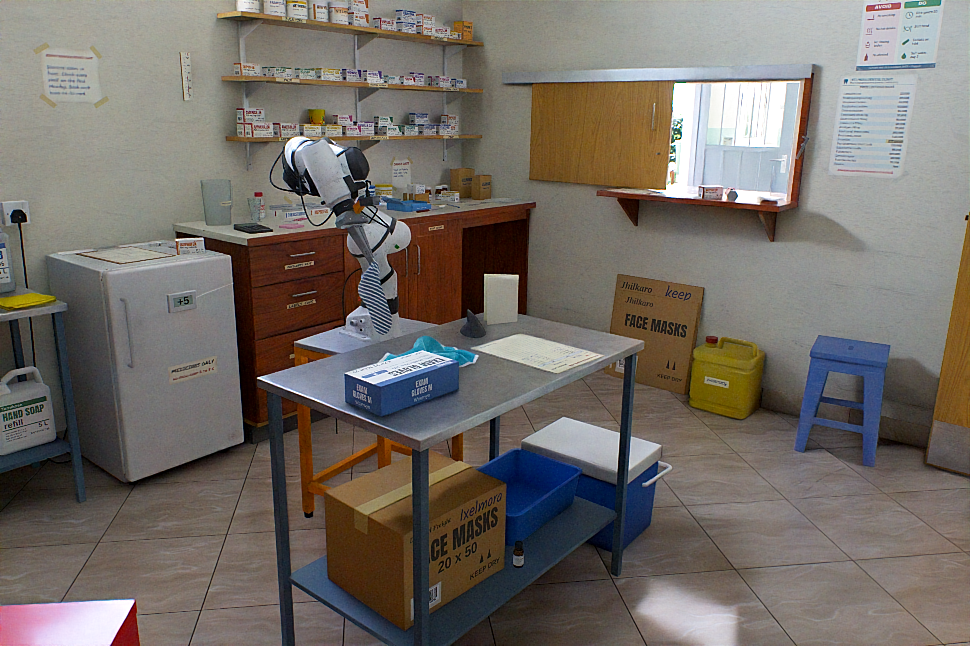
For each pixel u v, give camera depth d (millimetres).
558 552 2081
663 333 3956
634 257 4050
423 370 1673
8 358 2896
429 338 1990
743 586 2303
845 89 3245
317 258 3243
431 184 4525
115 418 2750
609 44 3909
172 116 3227
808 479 2999
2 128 2746
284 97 3636
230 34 3365
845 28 3202
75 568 2338
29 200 2857
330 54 3798
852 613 2185
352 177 2127
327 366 1900
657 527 2628
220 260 2892
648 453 2511
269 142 3616
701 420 3572
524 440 2597
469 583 1906
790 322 3584
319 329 3321
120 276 2605
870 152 3229
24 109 2790
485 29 4391
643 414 3630
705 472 3044
